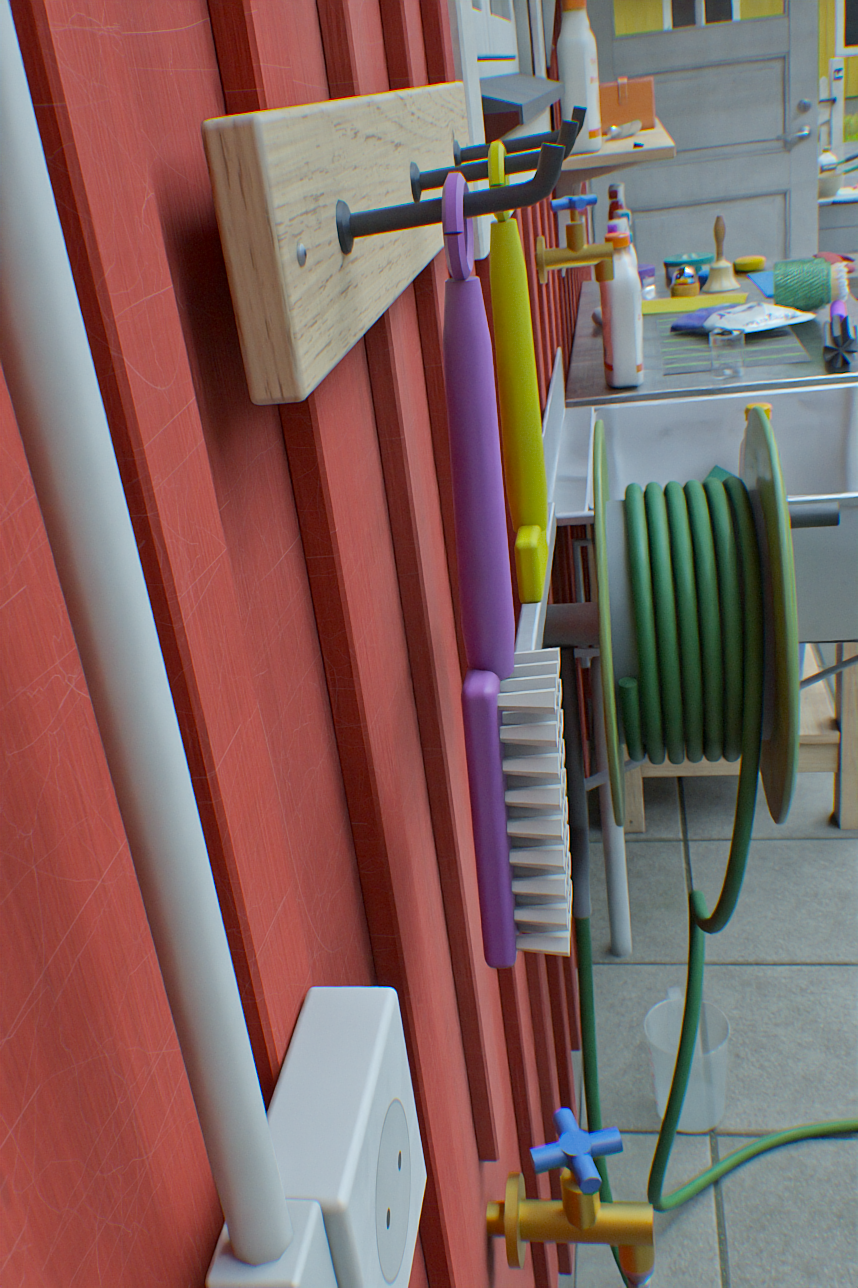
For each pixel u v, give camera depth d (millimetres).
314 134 391
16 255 203
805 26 4637
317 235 388
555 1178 1275
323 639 488
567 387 2101
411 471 633
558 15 2603
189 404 322
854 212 6526
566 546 2028
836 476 1928
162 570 302
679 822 2412
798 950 2034
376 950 550
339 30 545
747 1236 1562
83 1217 272
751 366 2063
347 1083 355
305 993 398
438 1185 608
